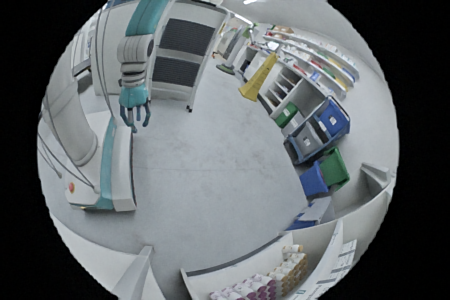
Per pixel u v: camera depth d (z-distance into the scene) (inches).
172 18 13.01
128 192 13.34
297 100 56.15
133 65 5.65
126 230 12.24
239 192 28.04
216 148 33.43
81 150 6.98
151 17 2.96
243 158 35.72
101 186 8.94
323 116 34.37
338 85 30.49
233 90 67.18
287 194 34.88
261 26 87.32
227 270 11.04
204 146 32.01
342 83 27.16
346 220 7.80
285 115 58.61
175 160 25.93
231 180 29.24
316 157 53.24
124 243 10.21
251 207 26.67
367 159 18.60
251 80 62.66
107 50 12.41
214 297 5.36
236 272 11.06
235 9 69.81
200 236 18.10
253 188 30.55
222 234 19.92
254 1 34.17
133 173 19.53
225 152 34.00
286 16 36.18
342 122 25.16
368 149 18.29
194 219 19.94
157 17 3.43
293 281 6.28
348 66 19.00
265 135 50.48
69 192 4.10
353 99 25.36
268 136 51.32
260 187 31.78
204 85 55.03
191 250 15.48
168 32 16.12
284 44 63.15
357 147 26.24
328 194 40.19
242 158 35.53
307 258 11.54
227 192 26.73
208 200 23.69
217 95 53.49
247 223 23.50
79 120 5.68
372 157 14.93
